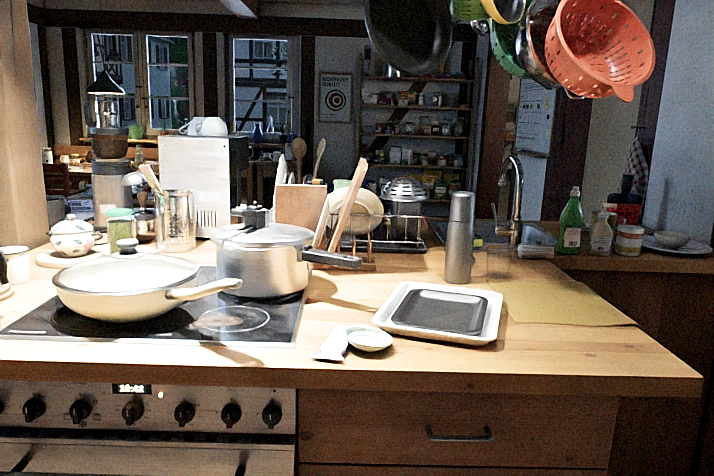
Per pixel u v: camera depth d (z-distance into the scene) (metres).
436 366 0.984
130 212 1.586
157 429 1.013
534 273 1.598
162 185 1.807
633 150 2.430
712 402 1.933
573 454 1.042
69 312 1.158
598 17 1.340
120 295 1.035
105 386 0.992
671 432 1.984
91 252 1.581
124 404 1.001
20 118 1.630
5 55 1.547
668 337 1.897
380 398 1.009
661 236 1.917
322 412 1.014
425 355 1.028
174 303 1.120
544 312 1.275
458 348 1.064
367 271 1.558
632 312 1.874
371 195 1.728
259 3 5.627
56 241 1.493
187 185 1.804
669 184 2.236
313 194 1.641
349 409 1.013
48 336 1.034
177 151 1.779
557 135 3.460
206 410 1.006
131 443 0.997
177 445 0.999
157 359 0.972
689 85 2.121
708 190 1.991
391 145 5.979
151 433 1.024
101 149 1.854
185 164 1.788
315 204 1.660
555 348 1.079
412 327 1.153
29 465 1.005
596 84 1.218
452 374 0.967
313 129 5.926
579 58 1.352
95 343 1.027
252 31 5.687
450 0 1.518
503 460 1.043
